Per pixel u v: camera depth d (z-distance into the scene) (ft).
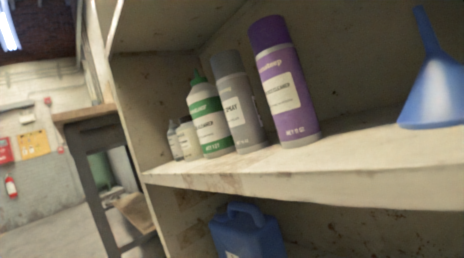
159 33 2.244
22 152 11.487
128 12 1.715
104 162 12.648
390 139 0.628
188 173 1.273
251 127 1.271
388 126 0.803
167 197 2.442
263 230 1.816
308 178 0.621
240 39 2.358
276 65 0.975
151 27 2.074
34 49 12.599
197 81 1.599
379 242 1.684
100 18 2.295
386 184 0.453
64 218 9.795
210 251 2.642
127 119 2.321
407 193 0.420
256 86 2.360
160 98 2.598
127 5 1.501
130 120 2.339
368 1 1.330
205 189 1.153
